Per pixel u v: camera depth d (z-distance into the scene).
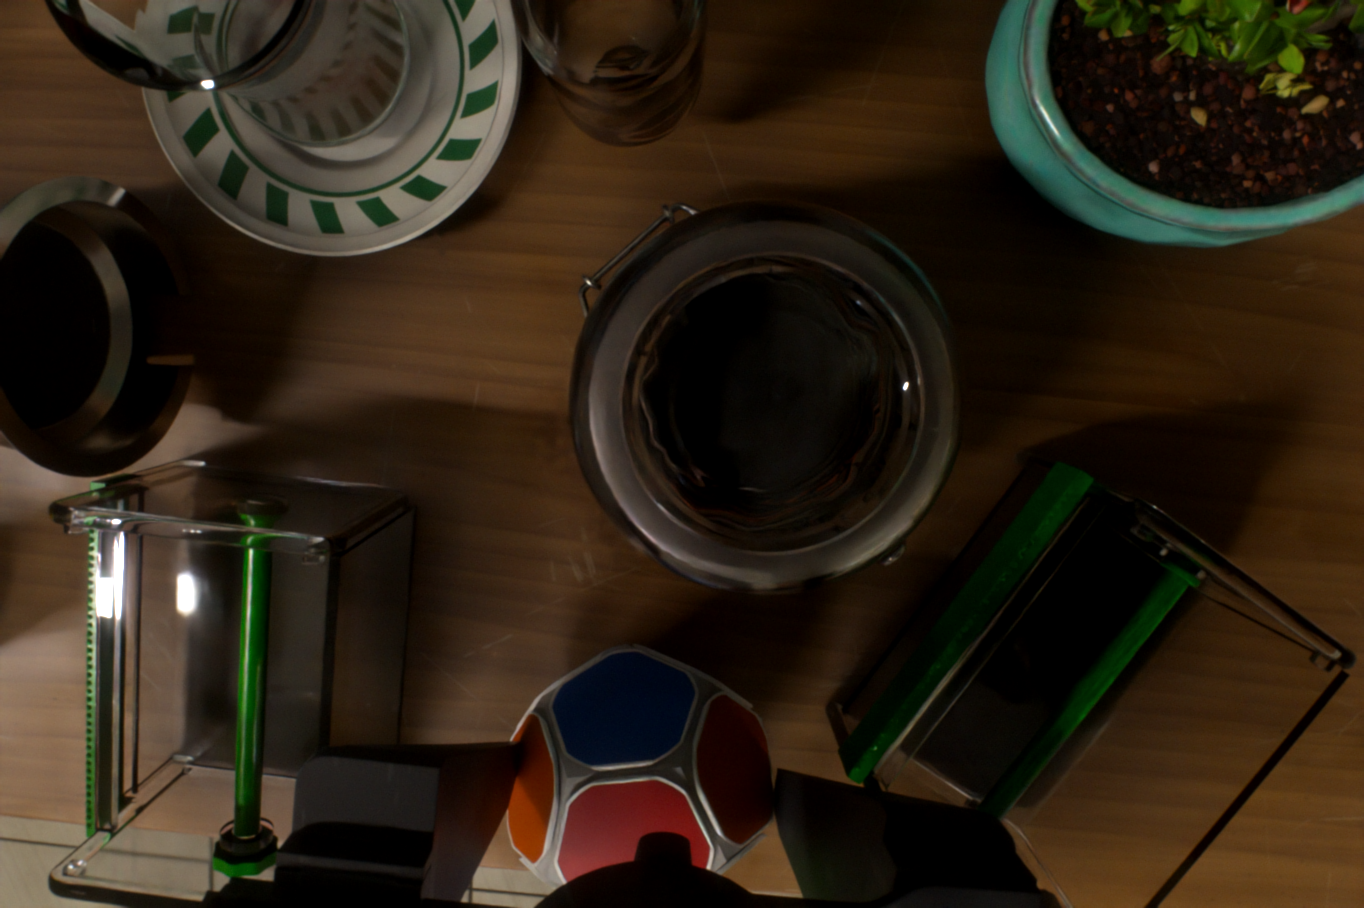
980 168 0.271
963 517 0.286
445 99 0.260
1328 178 0.228
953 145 0.270
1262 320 0.277
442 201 0.257
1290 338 0.277
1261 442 0.282
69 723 0.298
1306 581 0.289
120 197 0.244
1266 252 0.274
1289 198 0.230
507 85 0.252
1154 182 0.229
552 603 0.291
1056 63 0.224
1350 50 0.224
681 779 0.228
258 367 0.281
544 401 0.282
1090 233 0.273
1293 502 0.285
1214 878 0.304
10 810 0.303
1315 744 0.297
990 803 0.258
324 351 0.280
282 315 0.278
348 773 0.178
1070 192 0.239
